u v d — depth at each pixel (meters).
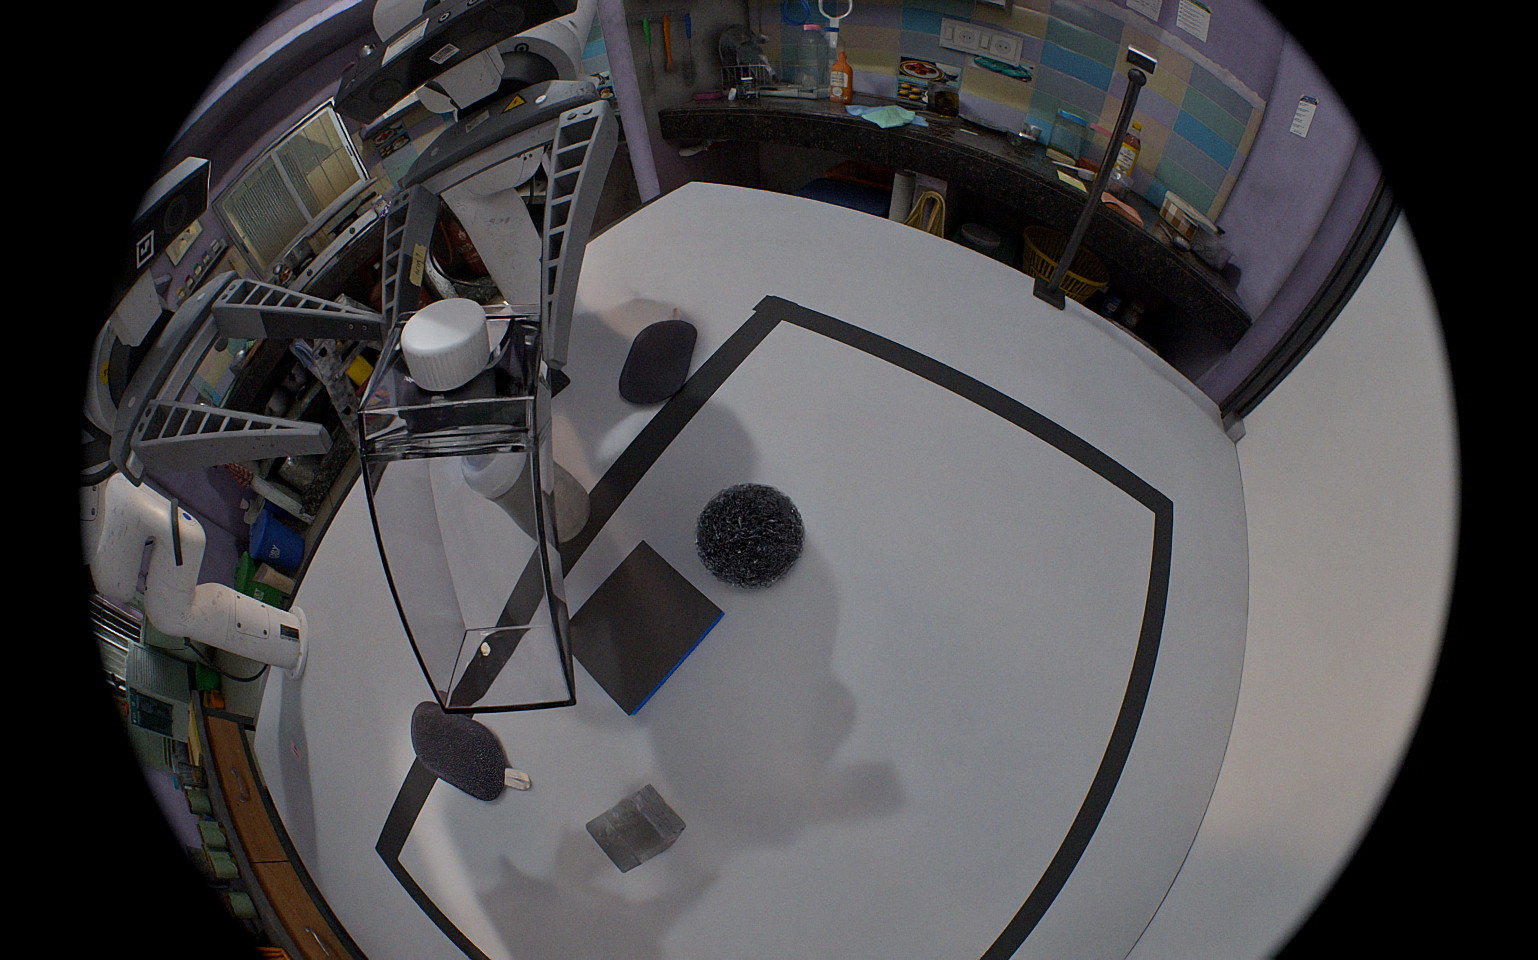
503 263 0.423
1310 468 0.178
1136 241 0.519
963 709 0.273
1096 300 0.941
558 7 0.057
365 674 0.277
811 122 0.752
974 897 0.184
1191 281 0.471
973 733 0.262
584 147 0.110
